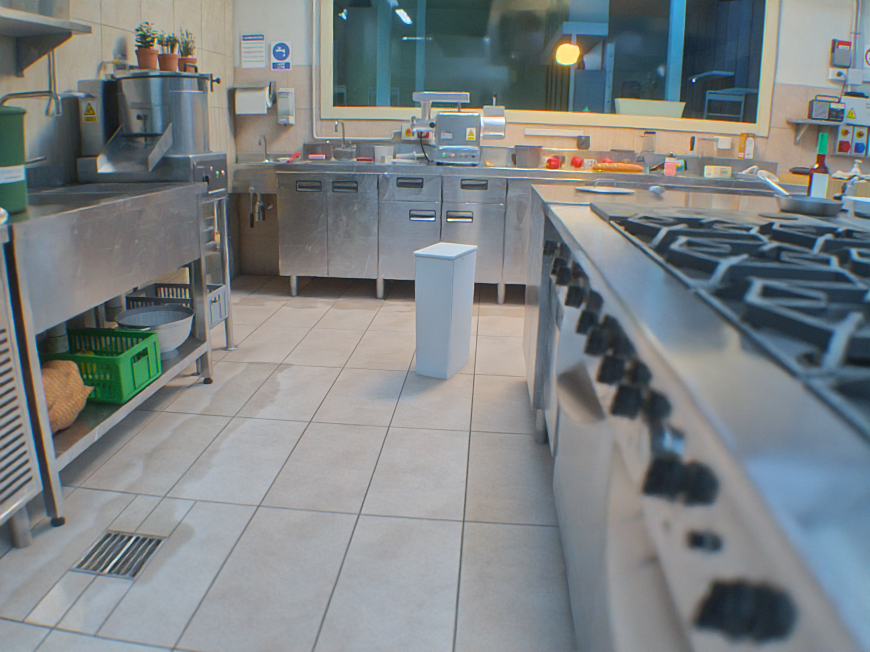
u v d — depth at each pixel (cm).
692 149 453.7
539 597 164.1
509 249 428.2
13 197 174.8
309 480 218.3
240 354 337.3
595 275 117.6
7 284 158.7
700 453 66.0
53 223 173.6
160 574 167.5
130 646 141.6
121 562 171.4
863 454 48.8
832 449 49.7
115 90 289.0
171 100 277.2
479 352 348.7
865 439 51.9
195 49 407.3
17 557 169.0
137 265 226.9
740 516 54.4
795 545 38.0
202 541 182.8
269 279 504.0
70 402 198.0
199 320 288.5
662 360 71.3
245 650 143.3
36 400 172.8
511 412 275.4
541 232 229.9
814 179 260.1
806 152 456.0
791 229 155.5
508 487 217.0
